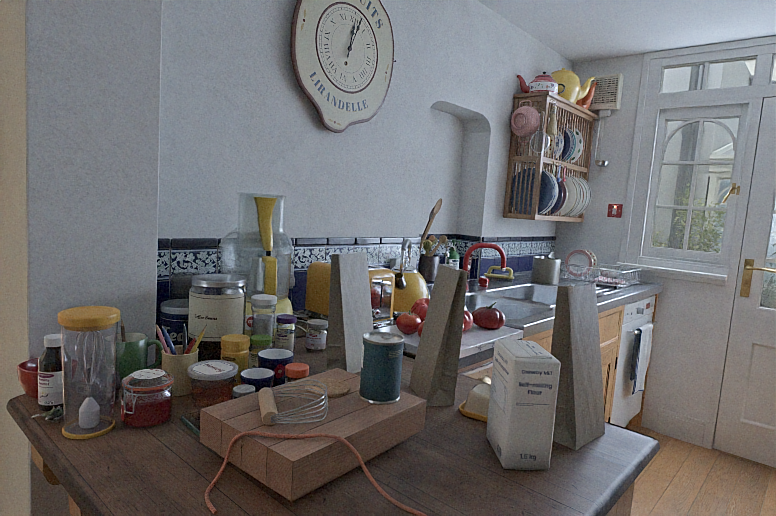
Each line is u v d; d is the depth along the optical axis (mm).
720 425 2862
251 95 1608
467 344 1451
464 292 1051
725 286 2825
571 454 889
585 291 954
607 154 3224
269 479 690
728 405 2833
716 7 2348
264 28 1613
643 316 2901
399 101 2131
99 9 1028
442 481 772
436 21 2247
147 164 1136
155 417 879
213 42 1493
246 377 979
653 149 3044
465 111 2588
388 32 1977
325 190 1887
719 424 2865
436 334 1076
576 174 3151
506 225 2951
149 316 1181
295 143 1759
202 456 796
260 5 1593
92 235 1070
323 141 1851
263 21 1608
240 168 1611
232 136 1577
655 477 2527
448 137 2705
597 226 3281
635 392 2734
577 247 3373
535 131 2758
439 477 783
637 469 872
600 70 3236
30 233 987
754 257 2731
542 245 3328
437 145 2641
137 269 1148
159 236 1445
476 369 1497
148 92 1118
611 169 3211
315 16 1709
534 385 803
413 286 1783
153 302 1184
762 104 2700
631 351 2793
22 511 1085
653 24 2603
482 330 1633
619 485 804
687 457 2768
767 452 2721
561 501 741
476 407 1022
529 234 3187
